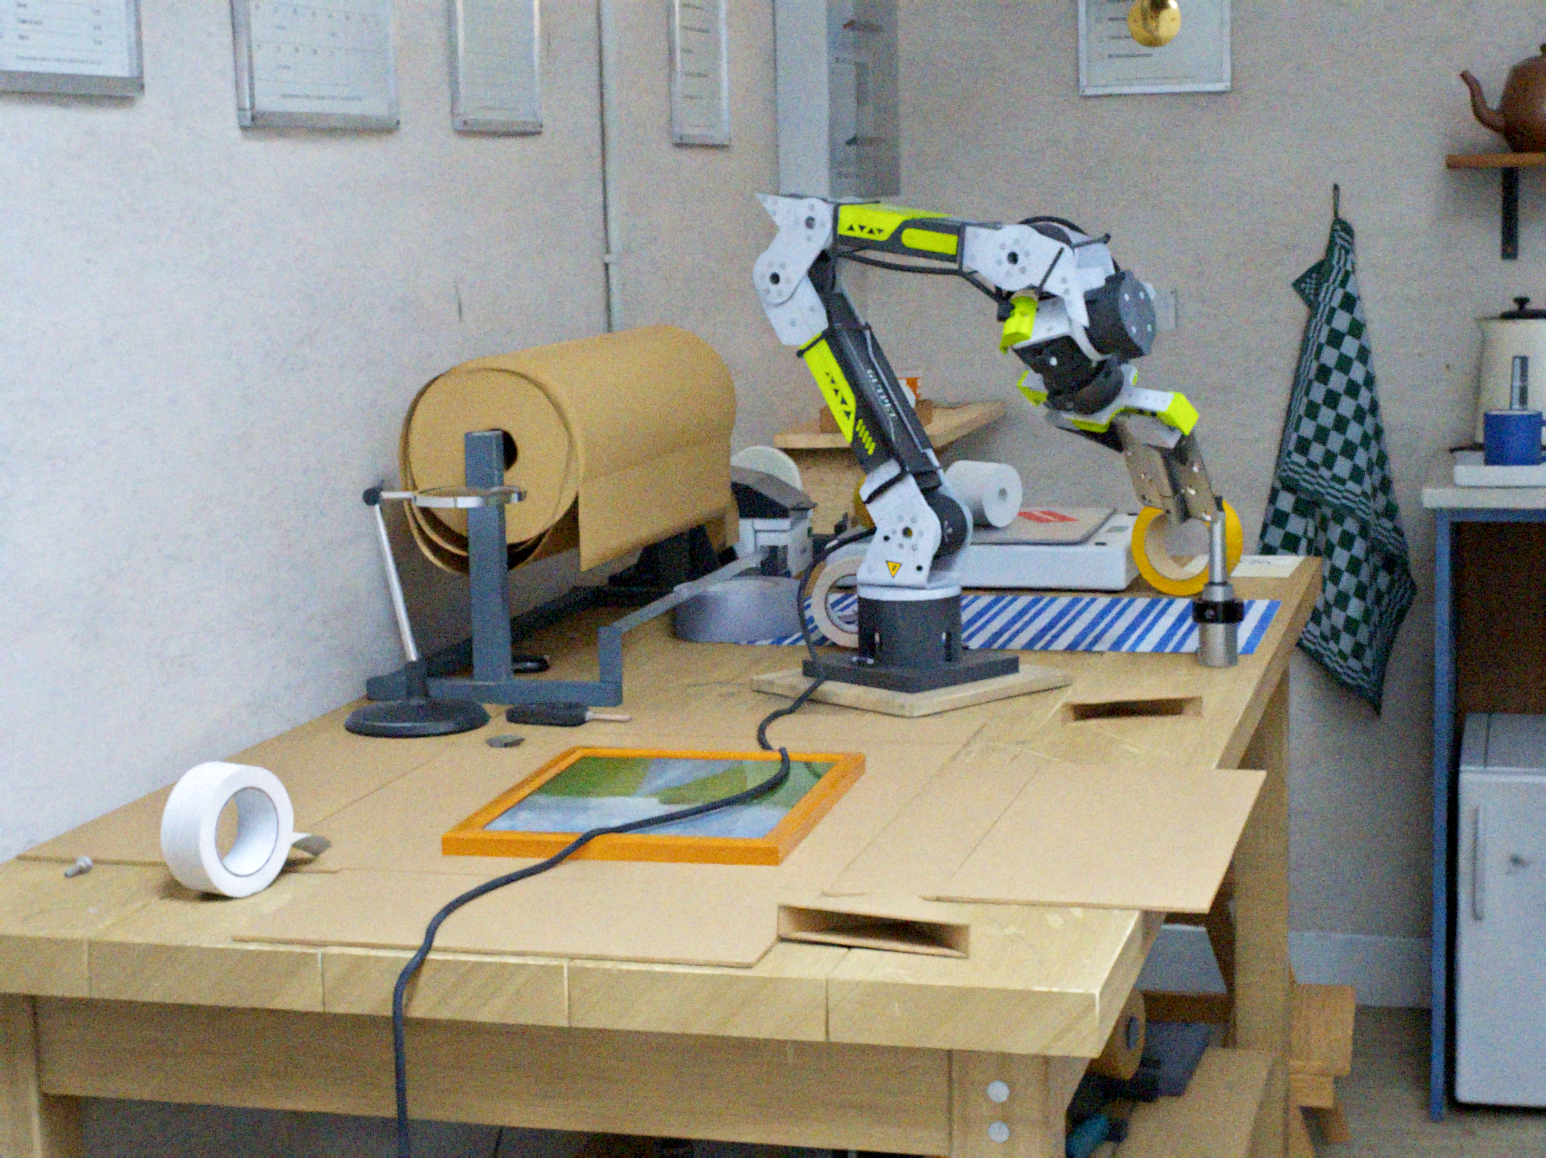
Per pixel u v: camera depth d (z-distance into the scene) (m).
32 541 1.996
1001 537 3.083
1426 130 4.248
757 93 3.858
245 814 1.874
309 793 2.129
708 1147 3.017
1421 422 4.313
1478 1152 3.784
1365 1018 4.392
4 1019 1.812
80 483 2.062
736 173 3.761
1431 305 4.283
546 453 2.490
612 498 2.575
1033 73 4.394
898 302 4.505
